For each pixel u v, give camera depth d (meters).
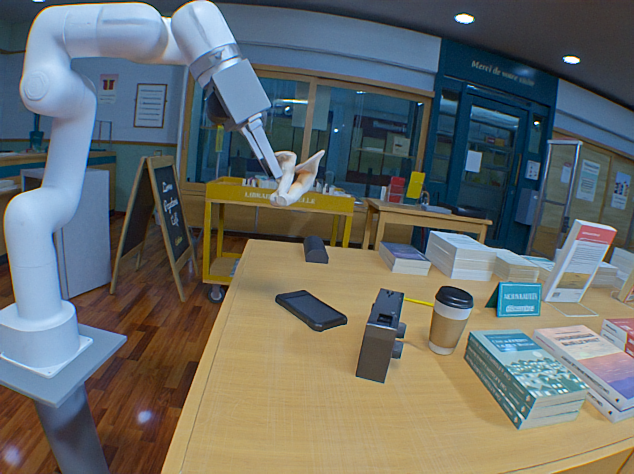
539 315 0.734
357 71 4.300
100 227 2.168
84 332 0.573
